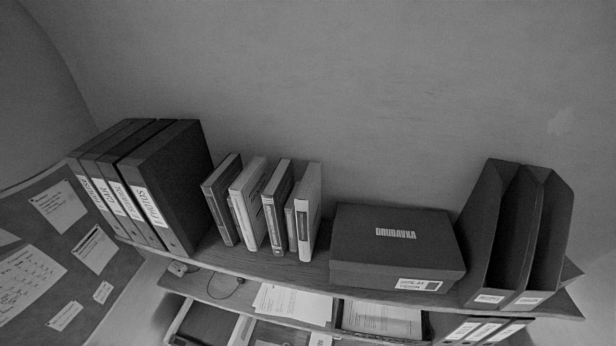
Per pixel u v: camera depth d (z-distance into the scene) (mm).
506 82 402
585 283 648
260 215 654
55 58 554
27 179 530
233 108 583
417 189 621
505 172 514
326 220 760
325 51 454
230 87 547
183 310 1077
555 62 349
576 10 300
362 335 763
